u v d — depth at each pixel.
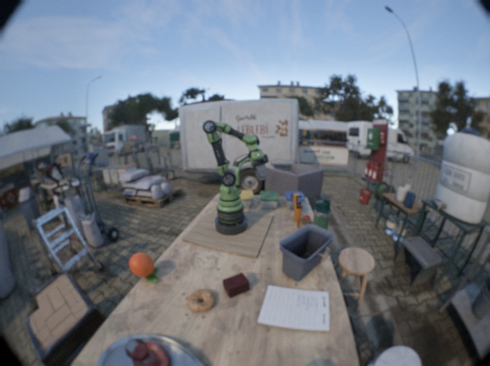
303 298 0.436
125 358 0.180
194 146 3.538
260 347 0.294
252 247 0.716
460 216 0.638
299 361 0.241
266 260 0.645
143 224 2.251
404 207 1.434
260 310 0.416
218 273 0.572
